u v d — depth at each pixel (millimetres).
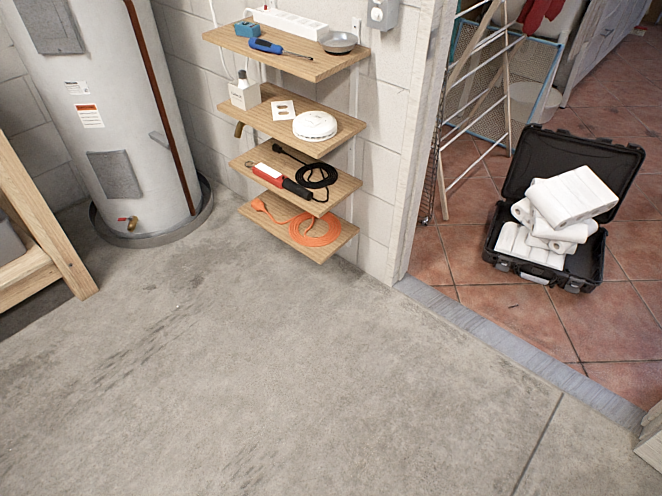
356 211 1618
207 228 1989
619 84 3000
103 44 1364
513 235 1820
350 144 1424
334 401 1412
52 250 1502
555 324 1618
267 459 1287
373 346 1554
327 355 1529
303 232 1621
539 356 1518
